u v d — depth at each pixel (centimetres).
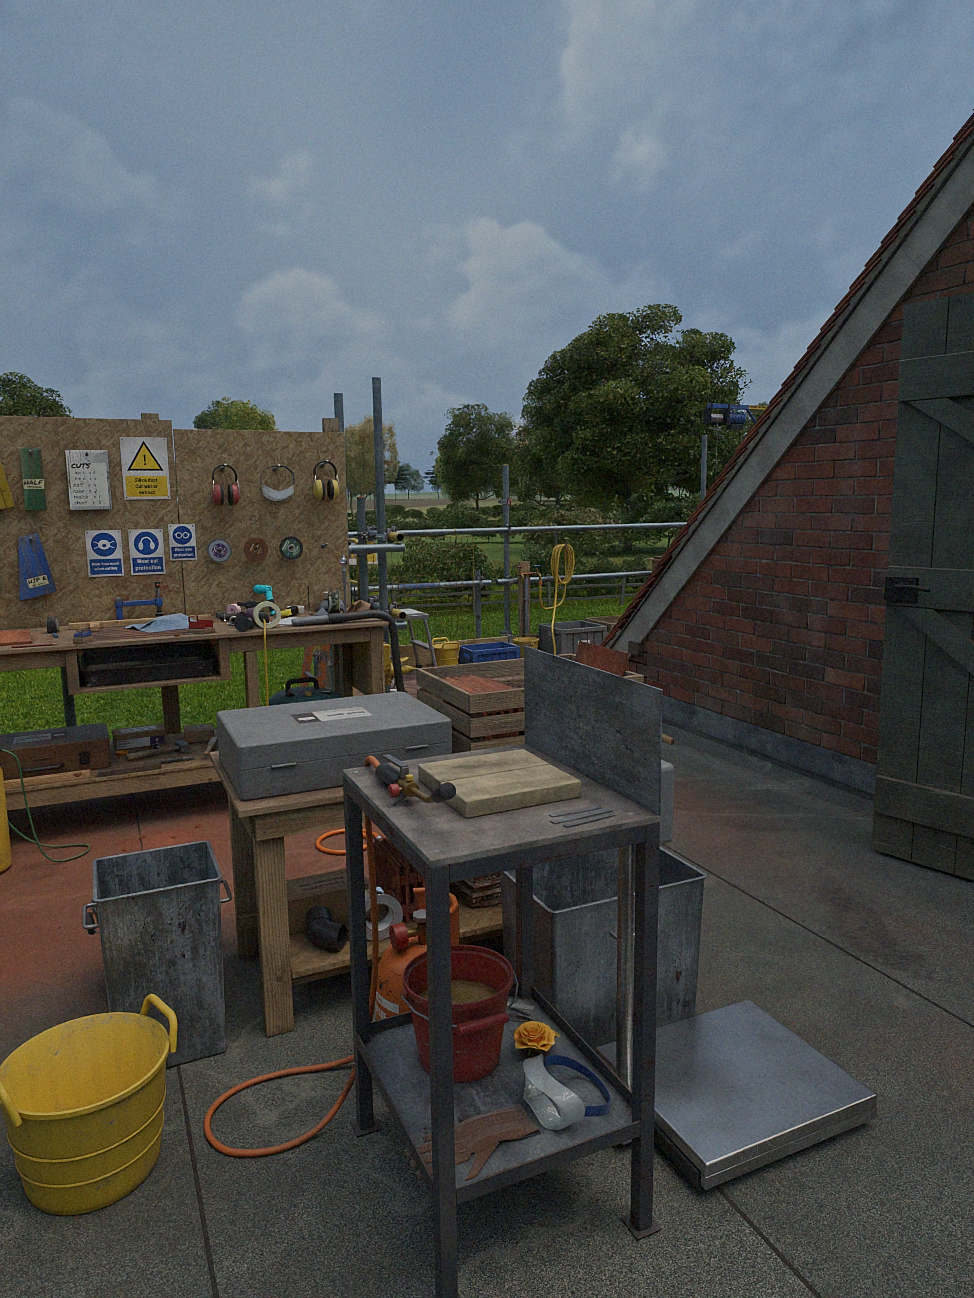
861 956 252.5
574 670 169.2
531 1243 156.8
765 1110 178.4
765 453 405.7
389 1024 187.0
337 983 242.4
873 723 363.6
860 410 357.1
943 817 301.0
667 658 492.5
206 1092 198.1
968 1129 183.5
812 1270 150.4
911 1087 196.7
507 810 150.0
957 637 290.9
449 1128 138.0
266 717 234.4
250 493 415.7
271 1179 172.4
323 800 211.5
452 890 263.1
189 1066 207.3
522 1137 154.3
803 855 324.2
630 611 515.3
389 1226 160.9
